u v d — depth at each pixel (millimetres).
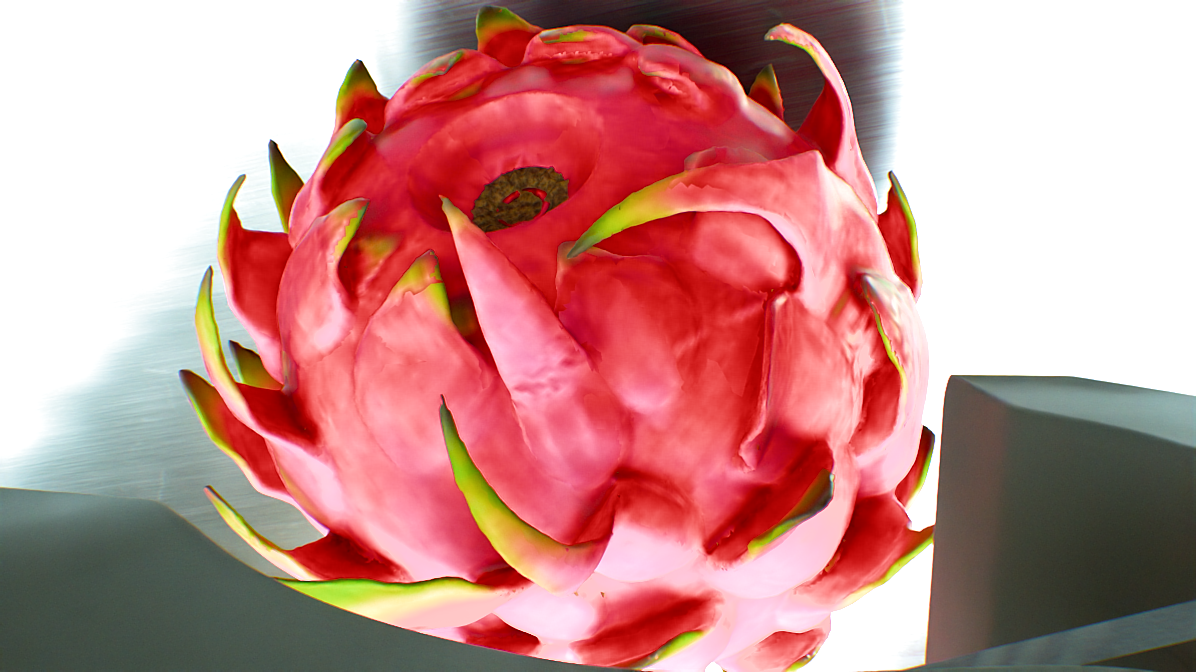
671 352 217
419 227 232
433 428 221
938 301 304
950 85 282
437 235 229
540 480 222
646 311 216
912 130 287
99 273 323
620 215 212
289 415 242
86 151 309
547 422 216
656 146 231
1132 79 278
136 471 347
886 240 263
